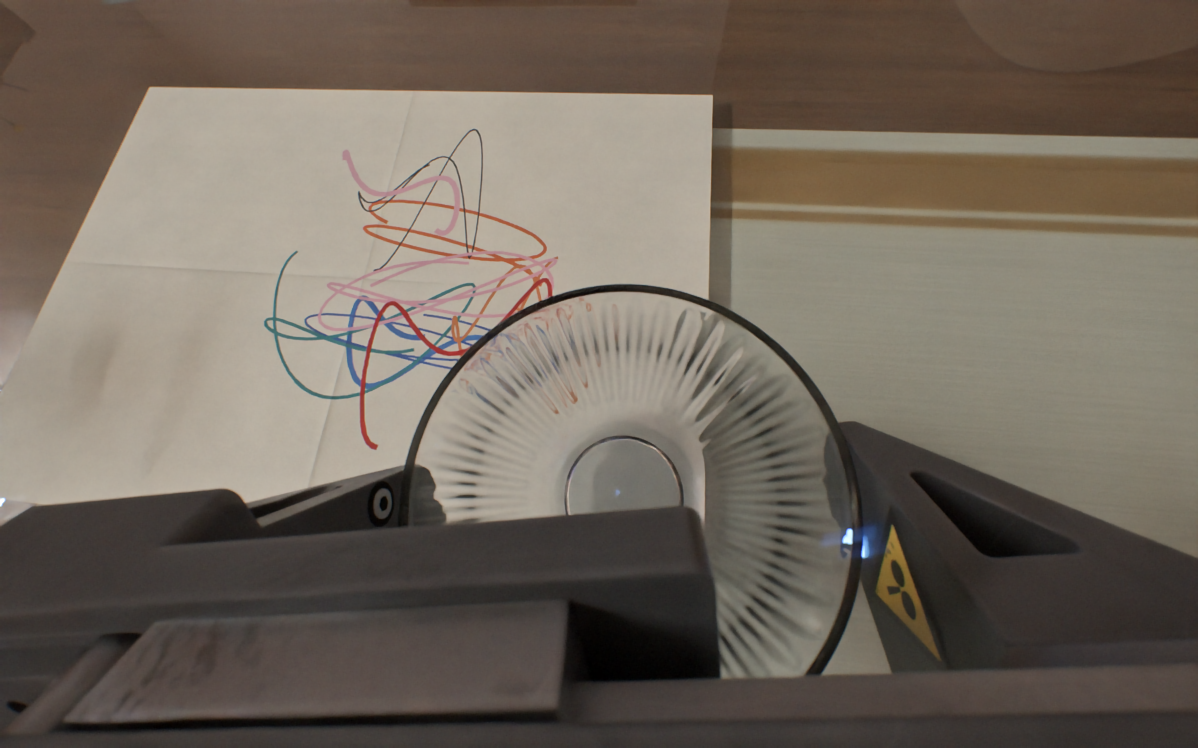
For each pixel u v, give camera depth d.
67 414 0.190
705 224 0.195
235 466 0.178
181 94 0.241
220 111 0.235
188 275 0.206
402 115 0.226
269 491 0.174
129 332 0.199
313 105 0.232
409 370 0.185
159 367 0.193
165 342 0.197
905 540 0.068
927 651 0.065
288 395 0.185
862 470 0.080
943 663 0.062
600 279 0.191
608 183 0.205
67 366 0.197
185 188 0.222
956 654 0.059
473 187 0.209
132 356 0.196
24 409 0.192
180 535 0.050
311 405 0.183
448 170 0.213
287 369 0.189
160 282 0.206
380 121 0.225
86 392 0.192
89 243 0.216
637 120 0.214
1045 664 0.050
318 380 0.186
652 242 0.194
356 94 0.232
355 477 0.092
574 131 0.215
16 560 0.051
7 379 0.197
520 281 0.193
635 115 0.215
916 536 0.065
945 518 0.065
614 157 0.209
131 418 0.187
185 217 0.216
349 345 0.190
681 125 0.212
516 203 0.205
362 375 0.185
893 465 0.077
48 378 0.196
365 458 0.175
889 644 0.078
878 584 0.078
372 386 0.184
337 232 0.207
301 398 0.184
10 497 0.181
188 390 0.189
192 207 0.218
